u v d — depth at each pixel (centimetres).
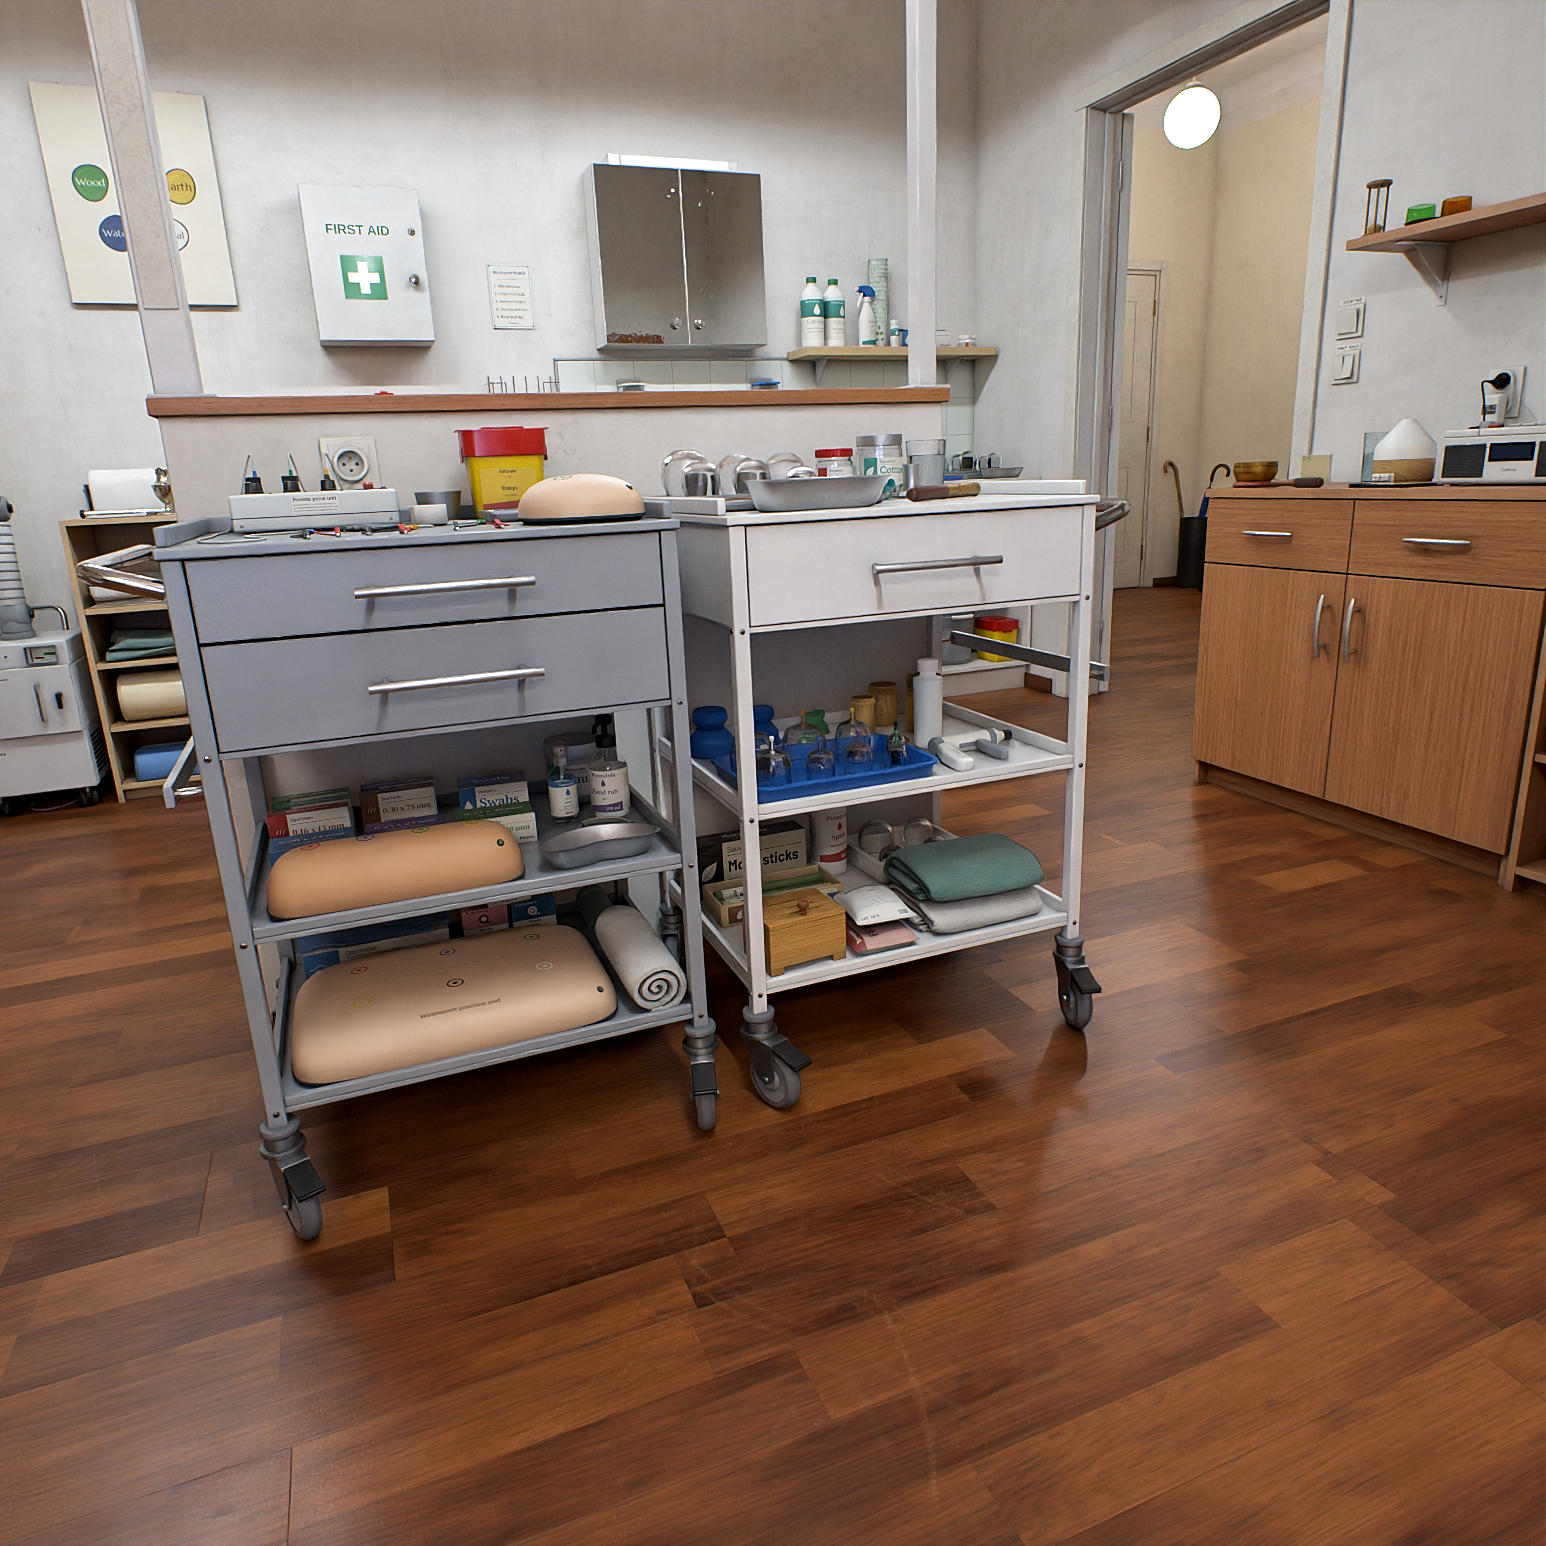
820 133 398.5
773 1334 115.4
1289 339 663.3
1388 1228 127.1
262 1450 104.0
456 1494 98.7
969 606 152.1
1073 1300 118.3
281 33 329.0
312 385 354.7
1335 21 272.4
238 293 340.7
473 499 159.2
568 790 160.8
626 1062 170.3
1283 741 269.8
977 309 437.1
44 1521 97.7
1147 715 382.9
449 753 177.7
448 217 358.2
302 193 328.2
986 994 187.1
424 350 365.0
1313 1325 113.5
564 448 173.2
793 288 408.4
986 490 180.1
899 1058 168.1
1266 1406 104.2
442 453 166.4
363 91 340.6
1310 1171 137.7
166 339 150.1
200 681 116.6
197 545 117.3
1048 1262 124.1
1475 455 223.8
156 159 144.9
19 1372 114.6
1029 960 199.2
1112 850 253.0
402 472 164.8
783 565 139.6
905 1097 157.7
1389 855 242.6
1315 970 190.7
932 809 210.4
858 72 398.5
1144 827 267.7
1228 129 684.1
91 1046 182.4
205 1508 98.3
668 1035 178.0
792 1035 176.3
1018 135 397.6
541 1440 103.8
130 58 141.1
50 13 307.3
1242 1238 126.5
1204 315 720.4
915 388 192.9
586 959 156.1
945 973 195.5
